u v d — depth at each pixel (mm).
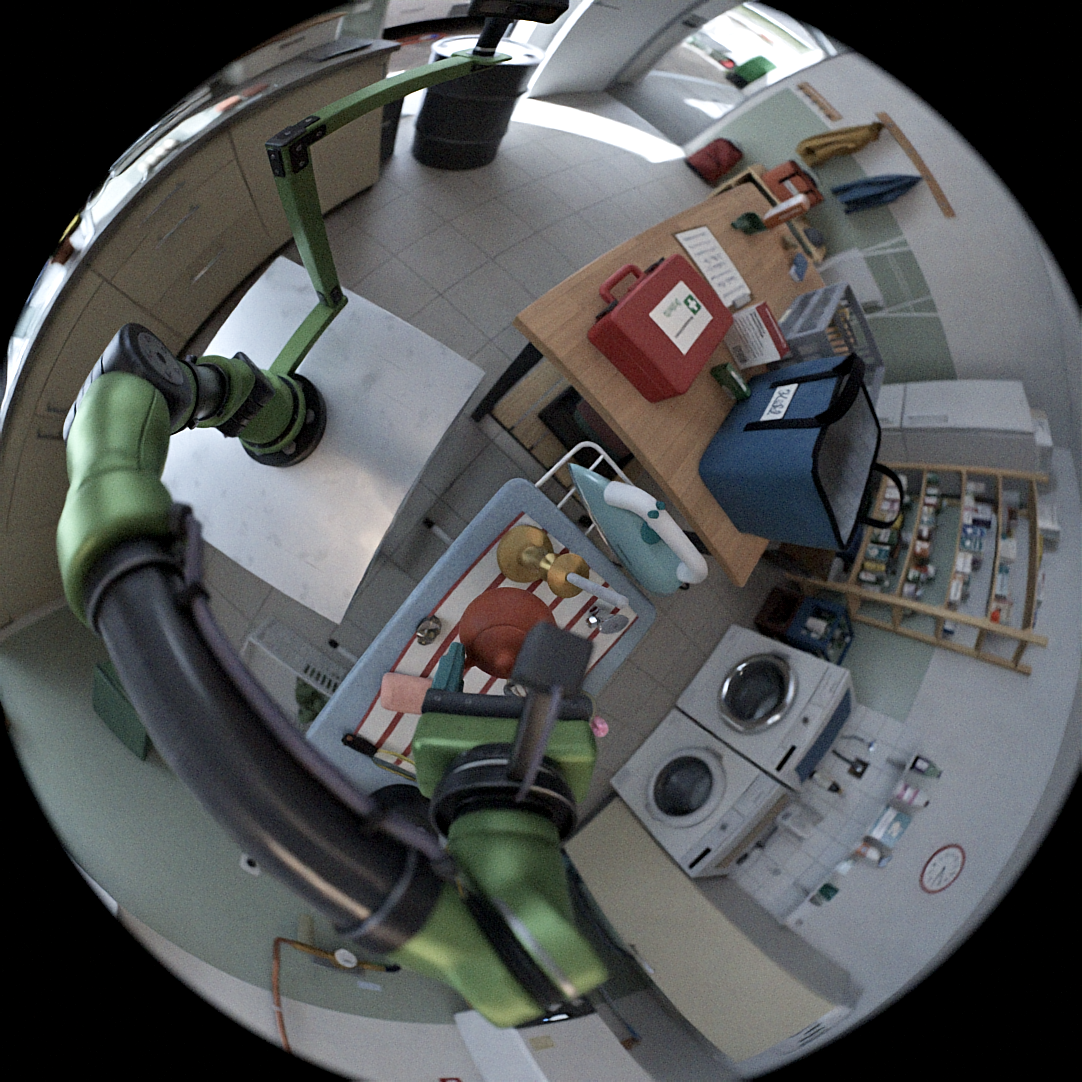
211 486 469
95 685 397
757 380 671
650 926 971
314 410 498
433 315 1201
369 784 491
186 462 437
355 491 585
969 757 644
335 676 1145
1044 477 559
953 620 1008
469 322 1258
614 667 635
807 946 557
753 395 646
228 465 480
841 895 710
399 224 1057
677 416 639
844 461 605
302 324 428
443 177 1060
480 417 1241
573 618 589
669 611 1800
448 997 496
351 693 470
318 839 56
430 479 1300
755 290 697
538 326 521
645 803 1553
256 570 526
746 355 647
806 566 1564
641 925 1000
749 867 1242
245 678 71
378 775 496
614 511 541
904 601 1332
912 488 1842
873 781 1083
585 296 541
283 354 426
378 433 586
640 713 1839
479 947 53
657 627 1785
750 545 760
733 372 620
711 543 715
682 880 1106
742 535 745
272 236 719
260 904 454
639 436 613
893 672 1399
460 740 157
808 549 1553
